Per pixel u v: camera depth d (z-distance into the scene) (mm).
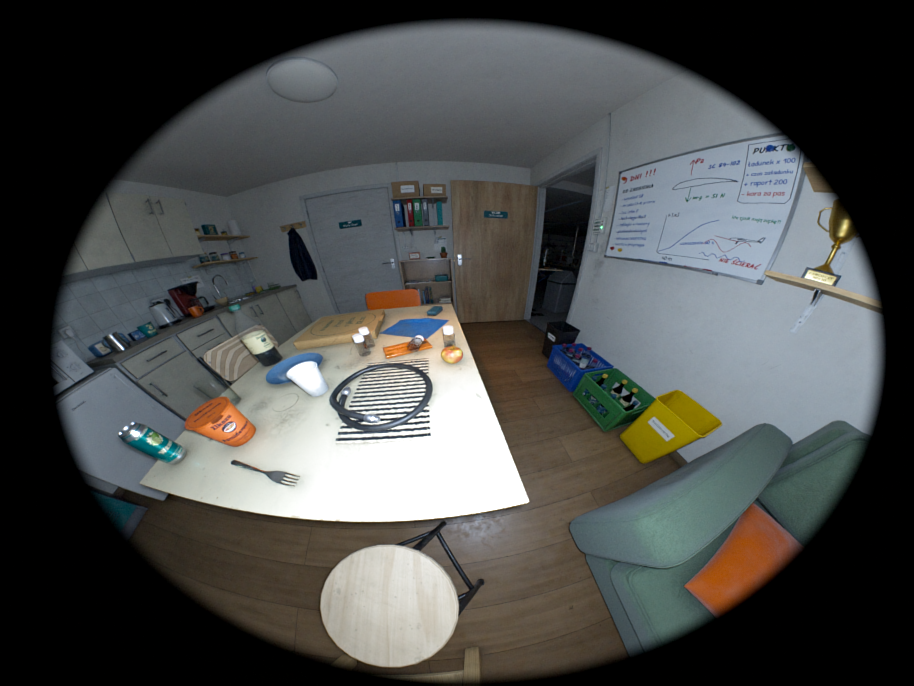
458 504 207
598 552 291
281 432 294
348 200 1475
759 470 213
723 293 497
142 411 399
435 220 1805
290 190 1232
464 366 516
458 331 729
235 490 170
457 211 1638
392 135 846
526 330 2340
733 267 424
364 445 291
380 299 1285
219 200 969
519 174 1539
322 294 2110
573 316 1597
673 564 133
